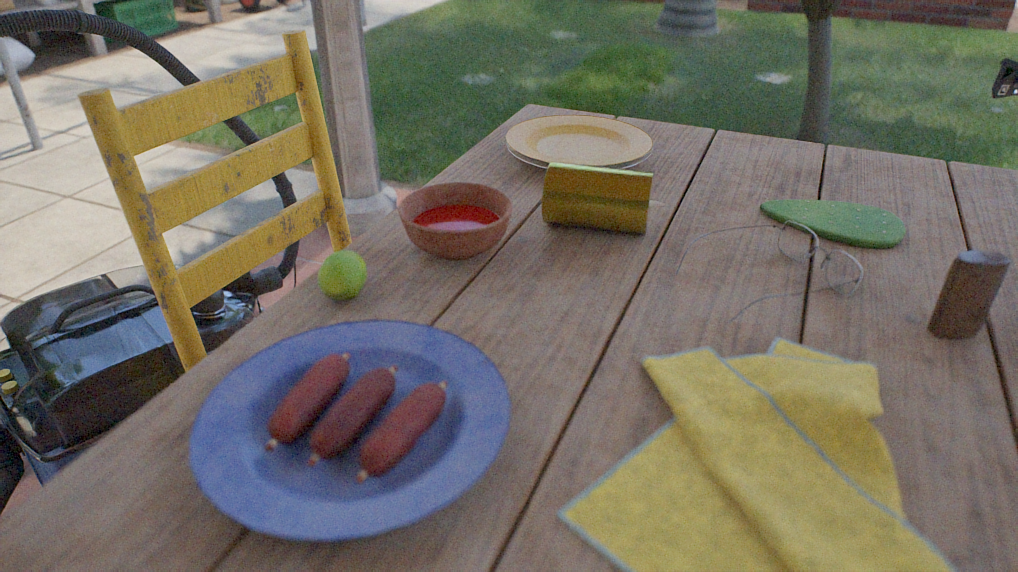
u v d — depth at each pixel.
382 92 3.747
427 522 0.496
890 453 0.553
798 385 0.585
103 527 0.492
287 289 2.138
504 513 0.503
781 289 0.754
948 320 0.668
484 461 0.521
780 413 0.574
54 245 2.367
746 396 0.592
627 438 0.566
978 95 3.771
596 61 4.195
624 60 4.106
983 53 4.511
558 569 0.465
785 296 0.742
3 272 2.220
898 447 0.558
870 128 3.339
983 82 3.973
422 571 0.463
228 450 0.533
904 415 0.589
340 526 0.472
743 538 0.483
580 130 1.121
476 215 0.835
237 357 0.654
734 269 0.789
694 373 0.628
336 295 0.711
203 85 0.976
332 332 0.657
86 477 0.531
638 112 3.527
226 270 1.066
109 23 1.181
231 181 1.048
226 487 0.501
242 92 1.039
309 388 0.567
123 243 2.379
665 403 0.601
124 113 0.881
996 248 0.830
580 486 0.524
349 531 0.468
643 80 3.977
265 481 0.511
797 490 0.514
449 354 0.632
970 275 0.640
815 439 0.554
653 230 0.867
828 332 0.688
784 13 5.554
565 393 0.612
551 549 0.478
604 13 5.507
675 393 0.592
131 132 0.896
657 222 0.885
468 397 0.586
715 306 0.726
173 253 2.322
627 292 0.748
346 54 2.157
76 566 0.466
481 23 5.161
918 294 0.746
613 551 0.474
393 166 2.943
